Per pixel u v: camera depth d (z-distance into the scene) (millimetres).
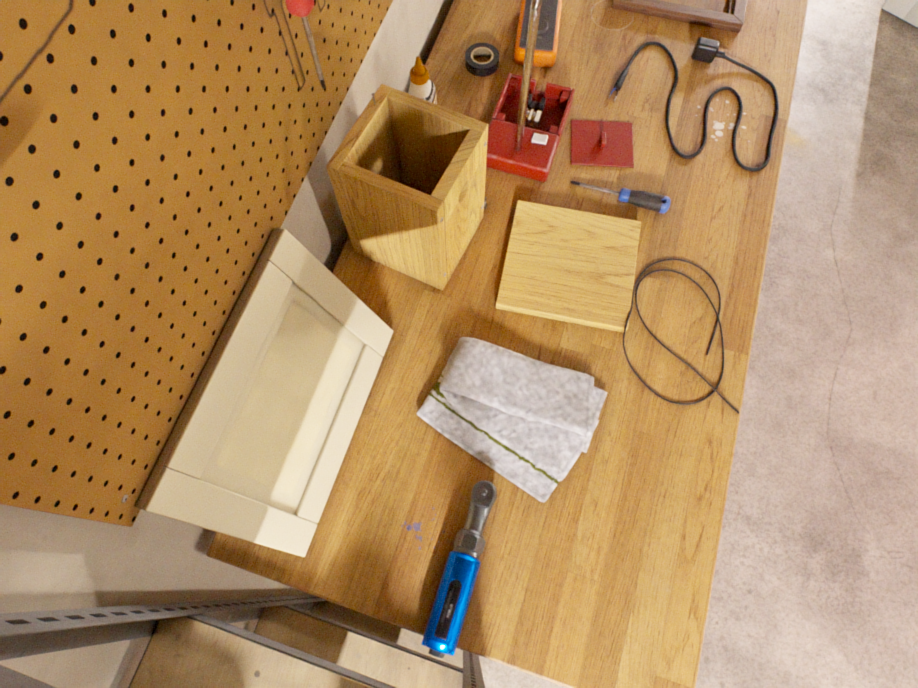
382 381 914
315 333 800
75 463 517
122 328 525
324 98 769
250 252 701
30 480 472
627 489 853
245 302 697
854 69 2253
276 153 693
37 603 559
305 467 811
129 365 548
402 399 904
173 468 634
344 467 869
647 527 835
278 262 726
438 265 894
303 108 724
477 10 1184
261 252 727
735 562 1643
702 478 858
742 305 953
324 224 950
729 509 1693
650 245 993
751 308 951
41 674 595
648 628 790
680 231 1002
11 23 353
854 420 1779
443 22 1244
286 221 821
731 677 1545
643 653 779
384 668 1098
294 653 741
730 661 1558
